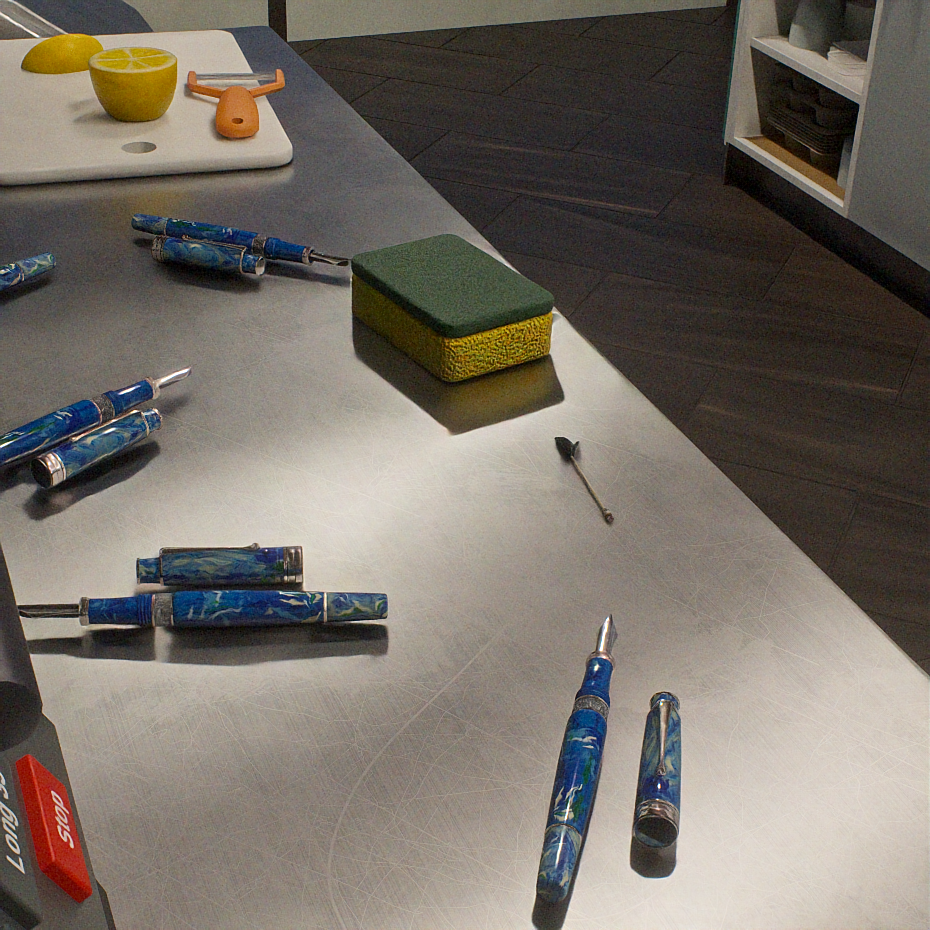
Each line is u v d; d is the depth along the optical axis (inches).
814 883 18.66
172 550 23.08
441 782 19.97
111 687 21.38
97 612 22.22
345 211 36.29
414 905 18.18
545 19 180.77
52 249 33.94
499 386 29.16
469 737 20.72
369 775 20.04
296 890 18.33
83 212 35.77
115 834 19.01
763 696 21.63
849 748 20.76
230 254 32.76
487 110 152.65
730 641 22.68
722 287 118.61
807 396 104.04
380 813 19.46
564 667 22.05
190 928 17.79
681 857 18.96
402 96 155.57
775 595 23.69
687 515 25.54
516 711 21.20
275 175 38.13
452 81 160.22
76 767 20.00
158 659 21.93
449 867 18.71
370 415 28.07
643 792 19.21
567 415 28.29
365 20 172.68
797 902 18.40
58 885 13.72
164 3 163.54
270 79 42.62
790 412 102.08
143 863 18.62
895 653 22.55
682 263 122.26
